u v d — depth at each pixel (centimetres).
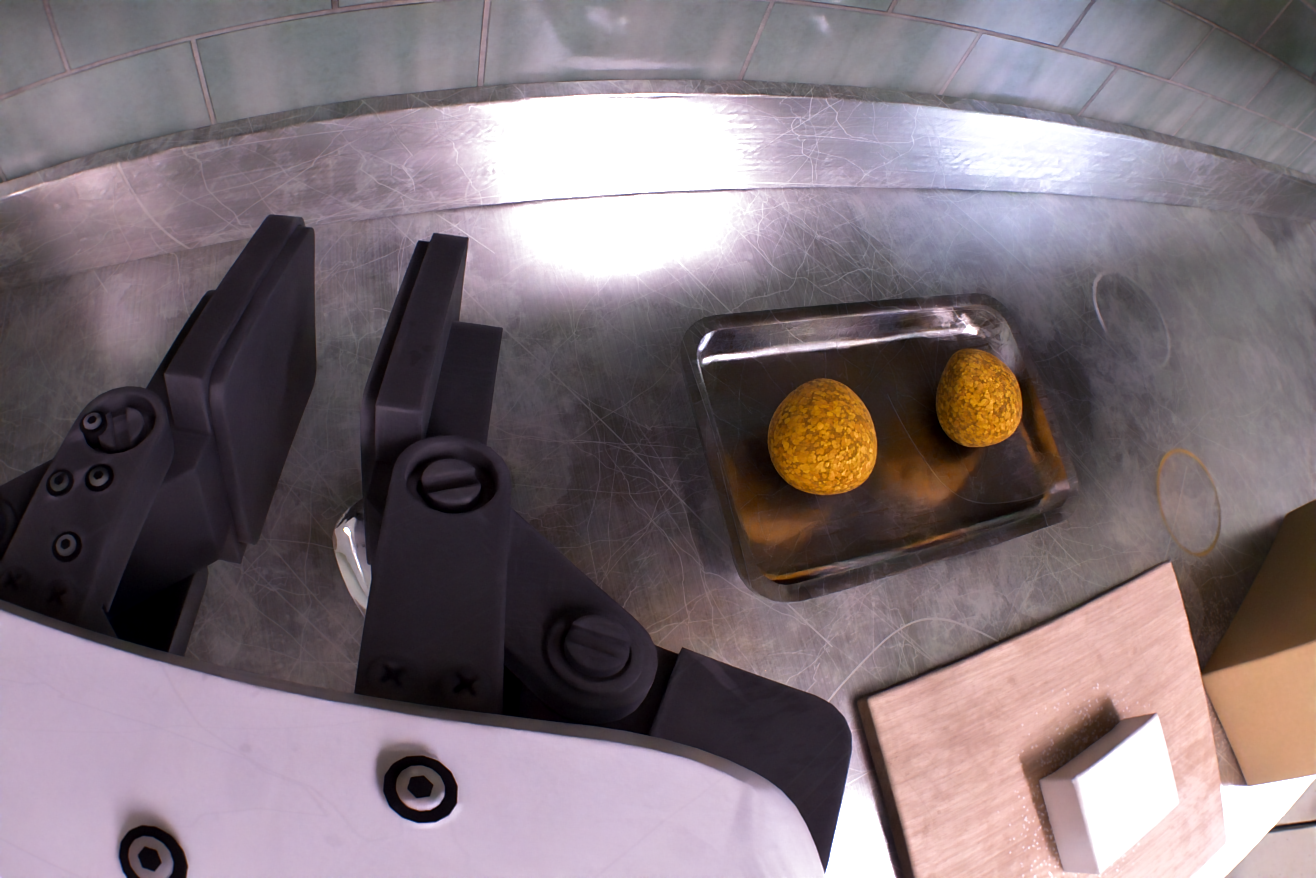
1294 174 64.3
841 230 50.9
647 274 45.8
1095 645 40.7
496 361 9.8
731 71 41.7
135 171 32.1
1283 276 68.6
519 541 7.7
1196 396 54.3
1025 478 46.1
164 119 31.7
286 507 35.5
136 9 24.8
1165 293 58.6
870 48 41.8
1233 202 67.5
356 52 33.1
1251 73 47.4
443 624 6.2
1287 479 54.3
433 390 8.7
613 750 5.0
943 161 51.8
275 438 9.8
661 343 44.1
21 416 32.7
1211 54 44.9
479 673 5.9
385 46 33.4
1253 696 38.6
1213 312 60.0
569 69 38.7
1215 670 41.8
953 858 33.6
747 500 41.2
